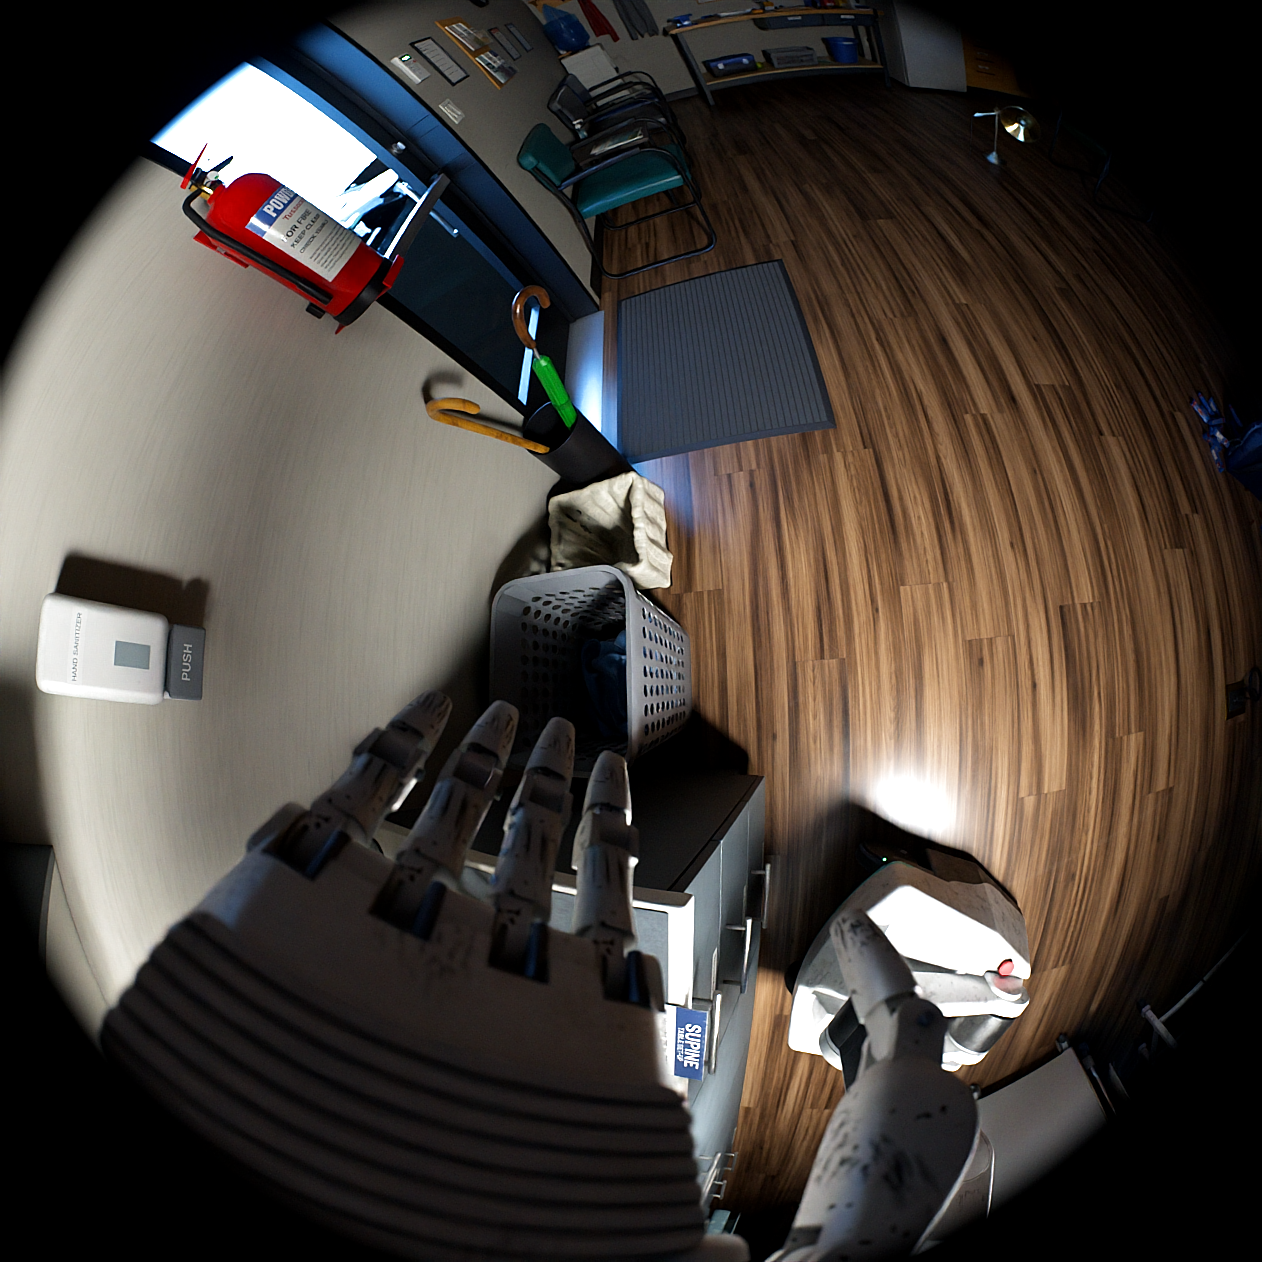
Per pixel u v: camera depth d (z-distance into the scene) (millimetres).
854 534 1195
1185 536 644
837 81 1388
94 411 206
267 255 342
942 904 659
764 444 1345
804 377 1305
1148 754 672
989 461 1027
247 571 487
